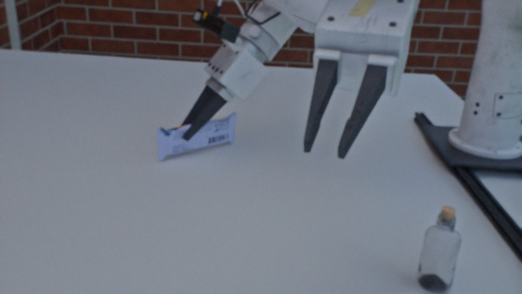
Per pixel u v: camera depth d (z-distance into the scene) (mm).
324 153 975
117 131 1013
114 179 836
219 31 820
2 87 1202
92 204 764
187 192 810
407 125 1137
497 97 910
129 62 1459
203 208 770
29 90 1195
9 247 664
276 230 727
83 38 2715
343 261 673
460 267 680
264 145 993
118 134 1000
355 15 457
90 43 2726
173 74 1382
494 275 670
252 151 964
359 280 640
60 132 993
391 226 757
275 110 1176
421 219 781
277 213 769
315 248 694
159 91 1247
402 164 952
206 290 606
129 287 605
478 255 707
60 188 802
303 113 1168
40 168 857
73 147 936
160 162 900
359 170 918
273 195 817
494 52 893
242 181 854
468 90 956
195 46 2753
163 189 815
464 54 2835
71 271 626
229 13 2696
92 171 857
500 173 944
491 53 897
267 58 918
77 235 693
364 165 938
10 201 761
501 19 883
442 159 984
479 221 787
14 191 787
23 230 698
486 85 914
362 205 806
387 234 737
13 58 1417
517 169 911
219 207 775
